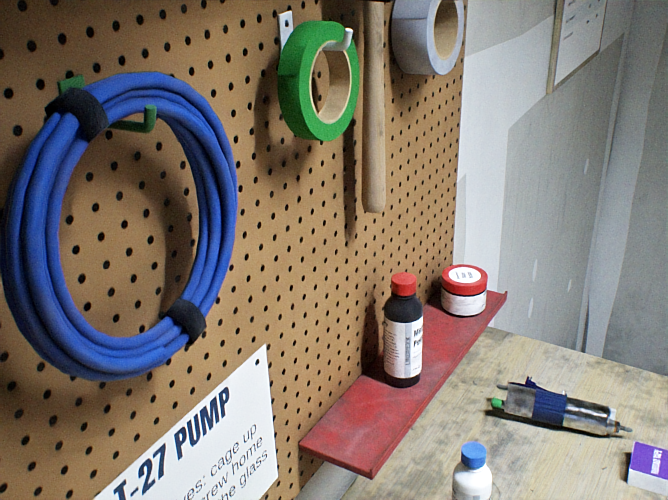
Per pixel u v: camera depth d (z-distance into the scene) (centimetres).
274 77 77.3
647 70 234.3
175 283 70.9
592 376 146.6
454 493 108.1
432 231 124.2
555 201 201.6
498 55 139.6
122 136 61.4
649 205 250.2
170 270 69.9
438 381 109.1
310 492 111.3
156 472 74.7
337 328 102.0
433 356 115.3
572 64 179.3
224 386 81.5
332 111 79.9
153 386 71.5
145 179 64.6
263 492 94.0
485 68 135.4
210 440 81.5
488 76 137.6
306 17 80.0
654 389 143.0
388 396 107.2
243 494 89.9
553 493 120.9
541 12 155.4
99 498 68.5
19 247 48.9
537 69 161.8
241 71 72.6
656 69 233.0
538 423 135.1
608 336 276.6
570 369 148.5
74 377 62.7
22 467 60.2
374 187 92.5
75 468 65.2
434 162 118.6
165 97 57.0
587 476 124.0
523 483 122.7
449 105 118.7
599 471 125.0
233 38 70.6
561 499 119.8
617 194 253.9
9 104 52.2
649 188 248.1
